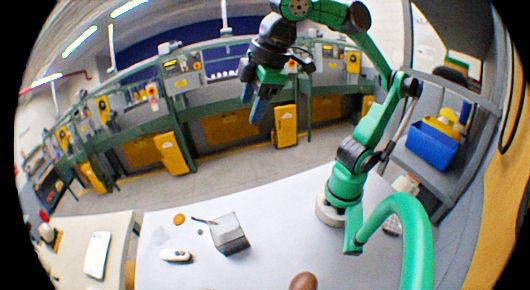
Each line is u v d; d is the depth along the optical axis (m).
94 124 0.867
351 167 0.276
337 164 0.324
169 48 1.107
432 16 0.238
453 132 0.472
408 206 0.087
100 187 1.251
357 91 2.273
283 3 0.107
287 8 0.111
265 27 0.138
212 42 1.344
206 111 1.618
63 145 0.838
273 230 0.371
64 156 0.849
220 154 2.258
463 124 0.618
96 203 1.169
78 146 1.316
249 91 0.252
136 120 1.914
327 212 0.355
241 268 0.278
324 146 2.241
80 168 1.223
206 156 2.235
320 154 2.076
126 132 1.279
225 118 2.157
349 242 0.239
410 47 0.310
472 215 0.091
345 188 0.304
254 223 0.393
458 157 0.412
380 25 1.711
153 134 1.808
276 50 0.156
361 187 0.301
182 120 1.551
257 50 0.155
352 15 0.124
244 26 4.173
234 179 1.768
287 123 2.001
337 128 2.736
